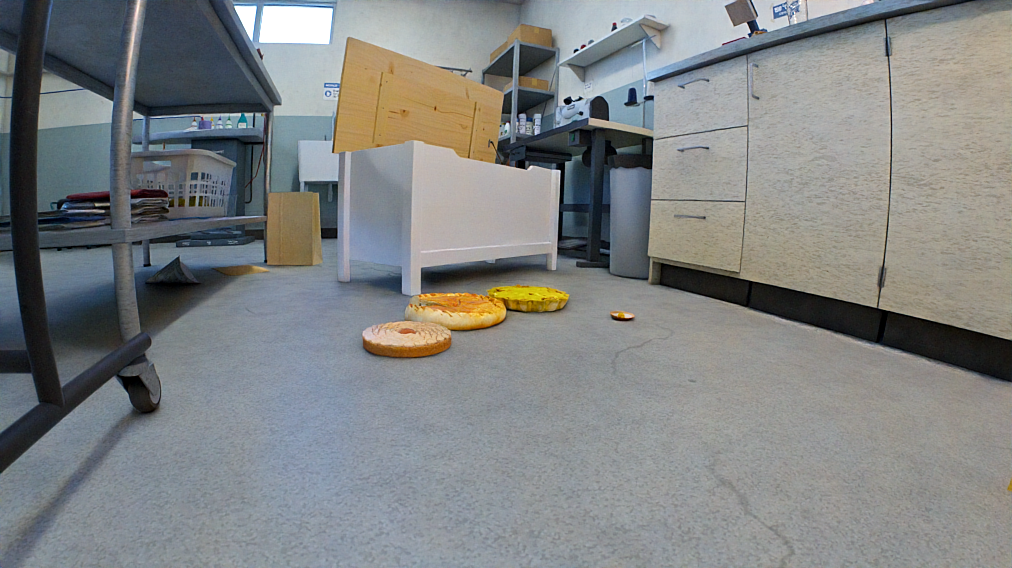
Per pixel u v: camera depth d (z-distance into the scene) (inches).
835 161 37.69
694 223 58.84
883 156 32.49
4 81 89.07
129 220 22.41
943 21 23.95
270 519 12.38
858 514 12.51
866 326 37.49
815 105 38.94
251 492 13.60
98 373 13.01
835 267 38.78
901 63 28.86
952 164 26.10
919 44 26.70
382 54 59.31
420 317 38.21
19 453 7.60
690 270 63.54
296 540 11.64
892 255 32.61
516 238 72.74
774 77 43.41
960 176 25.55
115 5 27.72
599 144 85.87
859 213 35.71
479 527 13.44
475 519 13.85
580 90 127.38
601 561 11.87
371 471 16.23
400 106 65.30
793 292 46.55
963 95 24.00
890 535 10.97
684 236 60.92
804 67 39.33
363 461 16.89
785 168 43.88
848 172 36.41
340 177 58.54
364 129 60.91
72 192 111.68
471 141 81.20
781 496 14.45
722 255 54.22
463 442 19.22
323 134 148.52
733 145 50.90
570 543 12.74
